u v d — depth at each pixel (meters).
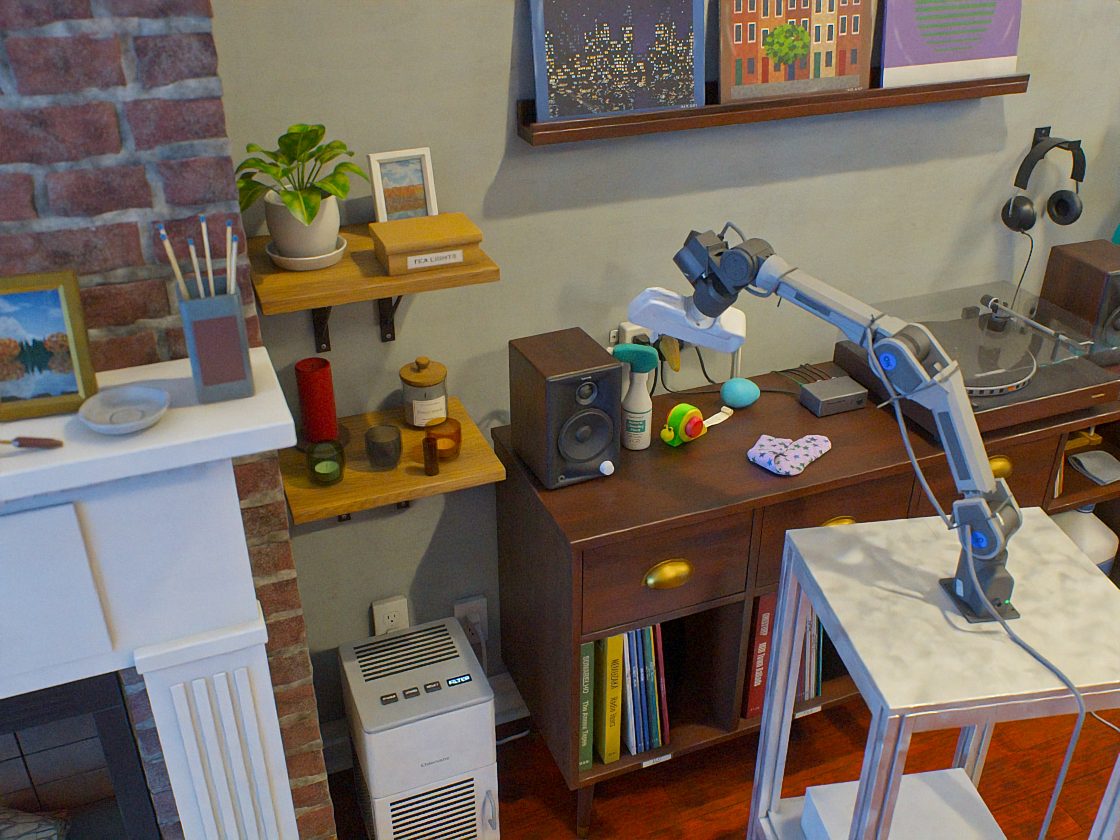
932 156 2.192
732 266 1.635
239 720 1.631
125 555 1.444
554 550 1.828
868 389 2.177
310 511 1.697
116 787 1.683
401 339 1.930
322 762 1.829
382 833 1.984
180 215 1.320
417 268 1.602
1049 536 1.737
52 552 1.394
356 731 1.977
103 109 1.230
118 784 1.682
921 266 2.319
